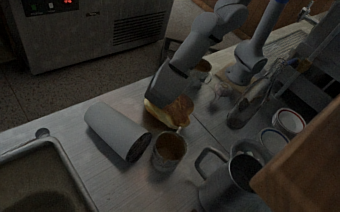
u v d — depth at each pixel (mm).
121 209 498
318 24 731
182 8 3090
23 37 1452
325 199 94
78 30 1667
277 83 935
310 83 809
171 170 564
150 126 655
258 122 766
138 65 2155
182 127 631
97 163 551
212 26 555
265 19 673
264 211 571
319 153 109
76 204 354
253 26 2748
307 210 91
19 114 1559
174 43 2340
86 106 648
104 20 1748
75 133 587
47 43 1586
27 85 1724
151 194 534
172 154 613
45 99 1683
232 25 573
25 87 1709
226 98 805
